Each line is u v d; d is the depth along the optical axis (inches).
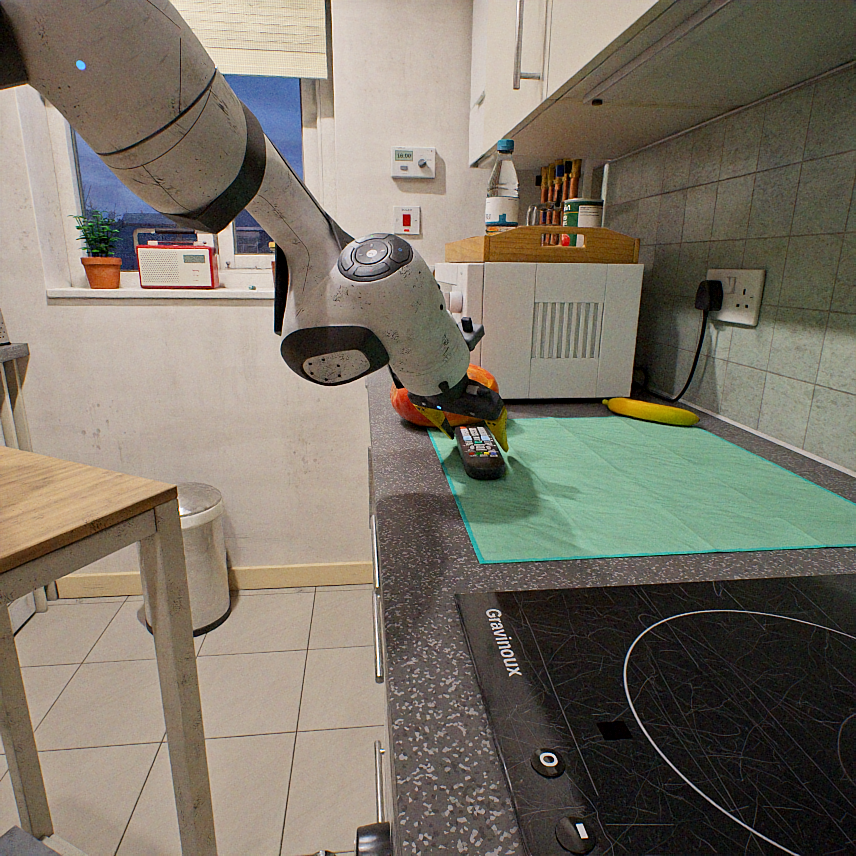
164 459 78.37
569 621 16.63
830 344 30.62
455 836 10.59
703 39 26.54
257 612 78.95
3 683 38.01
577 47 31.23
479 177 73.31
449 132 71.52
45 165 71.35
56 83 14.51
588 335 42.34
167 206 17.45
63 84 14.48
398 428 36.77
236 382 76.71
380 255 21.31
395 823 12.17
